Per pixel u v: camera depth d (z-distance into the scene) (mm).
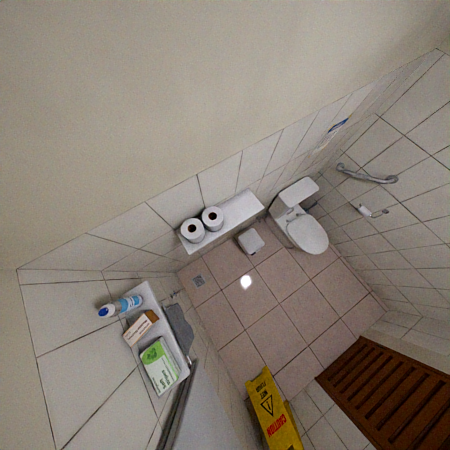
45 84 187
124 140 290
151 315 636
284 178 1096
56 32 163
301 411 1335
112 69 207
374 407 1085
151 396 564
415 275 1302
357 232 1556
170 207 574
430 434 849
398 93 873
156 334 650
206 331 1630
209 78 283
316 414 1250
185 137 359
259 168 725
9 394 286
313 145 872
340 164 1342
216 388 1087
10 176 241
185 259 1512
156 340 628
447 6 500
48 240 385
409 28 485
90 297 563
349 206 1483
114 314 519
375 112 993
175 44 221
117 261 703
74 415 350
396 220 1209
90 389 405
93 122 242
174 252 1096
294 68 369
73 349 421
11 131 203
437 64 729
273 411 1192
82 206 358
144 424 483
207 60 258
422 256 1187
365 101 767
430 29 556
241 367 1556
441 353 1124
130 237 592
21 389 302
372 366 1315
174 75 250
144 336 647
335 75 474
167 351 608
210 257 1898
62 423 326
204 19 217
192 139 375
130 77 223
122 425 426
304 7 274
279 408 1189
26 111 196
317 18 302
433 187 948
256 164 674
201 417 624
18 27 150
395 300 1593
